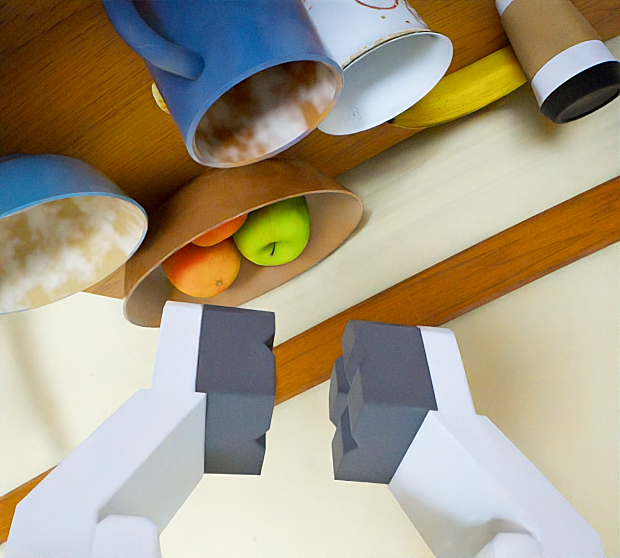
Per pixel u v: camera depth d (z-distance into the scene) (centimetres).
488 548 5.9
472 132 55.9
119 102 33.4
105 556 5.2
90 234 41.5
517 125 54.6
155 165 42.4
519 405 59.6
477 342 59.6
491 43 43.9
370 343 7.4
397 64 33.1
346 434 7.9
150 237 43.5
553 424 59.0
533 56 36.1
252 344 7.1
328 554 68.1
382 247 60.5
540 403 59.0
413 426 7.2
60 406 74.3
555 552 5.9
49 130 32.8
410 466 7.7
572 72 34.6
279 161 43.6
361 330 7.5
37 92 29.2
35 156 31.2
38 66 27.3
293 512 68.3
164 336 6.9
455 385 7.2
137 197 45.9
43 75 28.1
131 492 6.0
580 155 53.6
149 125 37.1
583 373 57.3
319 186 42.8
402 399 7.0
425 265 59.6
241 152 29.3
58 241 41.7
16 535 5.1
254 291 63.5
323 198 53.5
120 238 40.9
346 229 55.6
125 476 5.7
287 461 67.4
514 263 55.8
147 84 32.9
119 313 69.8
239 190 41.1
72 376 73.1
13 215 38.8
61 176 30.8
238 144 29.3
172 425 6.2
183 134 25.0
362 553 66.9
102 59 29.0
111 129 35.7
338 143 52.1
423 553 65.0
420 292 58.8
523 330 58.2
